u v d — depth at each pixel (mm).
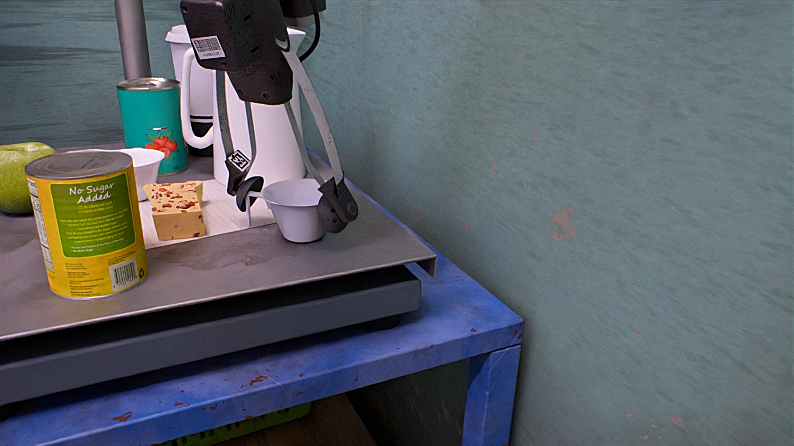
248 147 704
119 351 481
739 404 444
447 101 751
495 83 656
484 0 653
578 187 563
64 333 487
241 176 596
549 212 606
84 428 466
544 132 595
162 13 1132
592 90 530
